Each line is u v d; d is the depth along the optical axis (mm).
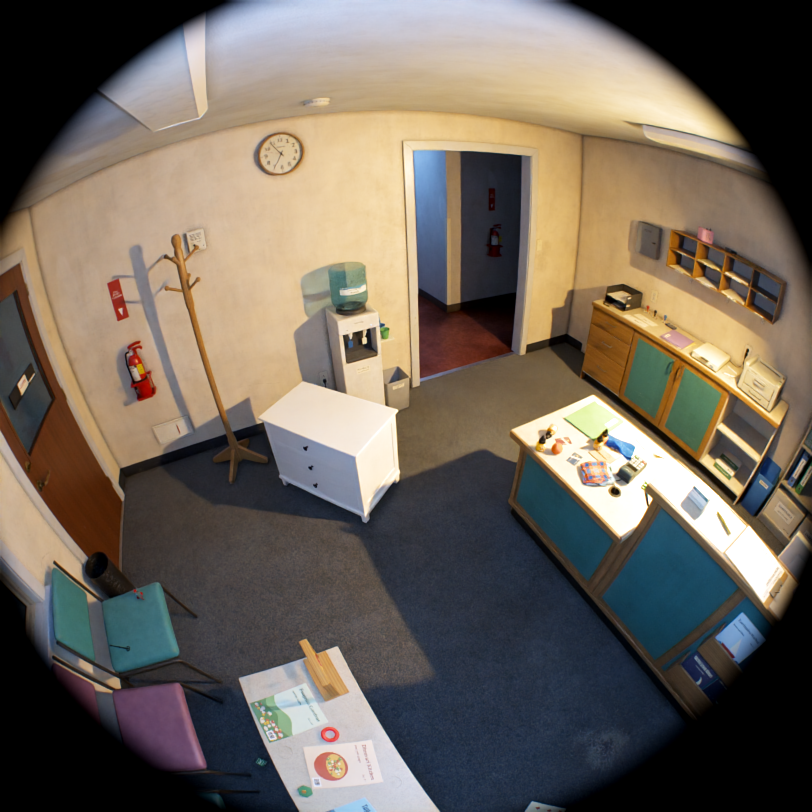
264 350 2930
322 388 2669
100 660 1293
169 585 2066
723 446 2632
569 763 1132
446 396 3606
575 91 1113
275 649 1793
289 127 2095
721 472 2391
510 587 2070
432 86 1386
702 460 2543
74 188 1577
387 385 3263
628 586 1535
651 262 2917
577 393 3558
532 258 3534
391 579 2175
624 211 2966
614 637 1687
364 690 1615
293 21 475
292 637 1861
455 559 2264
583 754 1155
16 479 1192
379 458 2458
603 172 2974
